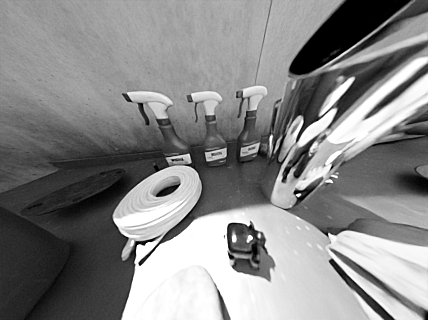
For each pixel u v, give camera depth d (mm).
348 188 270
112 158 435
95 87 331
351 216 219
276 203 224
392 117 107
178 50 309
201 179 315
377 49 418
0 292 151
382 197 254
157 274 165
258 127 484
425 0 124
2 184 455
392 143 429
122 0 273
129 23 285
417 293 134
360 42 141
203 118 413
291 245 179
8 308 157
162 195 276
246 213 217
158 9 280
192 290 113
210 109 265
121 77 324
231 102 399
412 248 147
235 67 347
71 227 243
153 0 276
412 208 239
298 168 158
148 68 319
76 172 410
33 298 171
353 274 149
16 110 351
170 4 280
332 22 107
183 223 211
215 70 341
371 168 326
